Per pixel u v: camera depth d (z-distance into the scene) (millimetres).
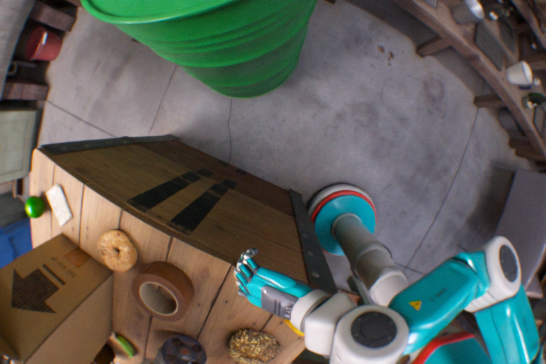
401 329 127
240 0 274
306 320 163
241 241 479
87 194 369
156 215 412
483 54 647
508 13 502
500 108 1042
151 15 271
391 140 1156
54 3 865
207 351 444
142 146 777
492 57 624
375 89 1100
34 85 953
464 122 1100
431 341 296
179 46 412
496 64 636
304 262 509
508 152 1112
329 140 1172
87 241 393
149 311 365
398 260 1314
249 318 412
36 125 1156
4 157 864
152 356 468
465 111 1084
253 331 411
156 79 1122
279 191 1089
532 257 589
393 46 1035
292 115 1152
